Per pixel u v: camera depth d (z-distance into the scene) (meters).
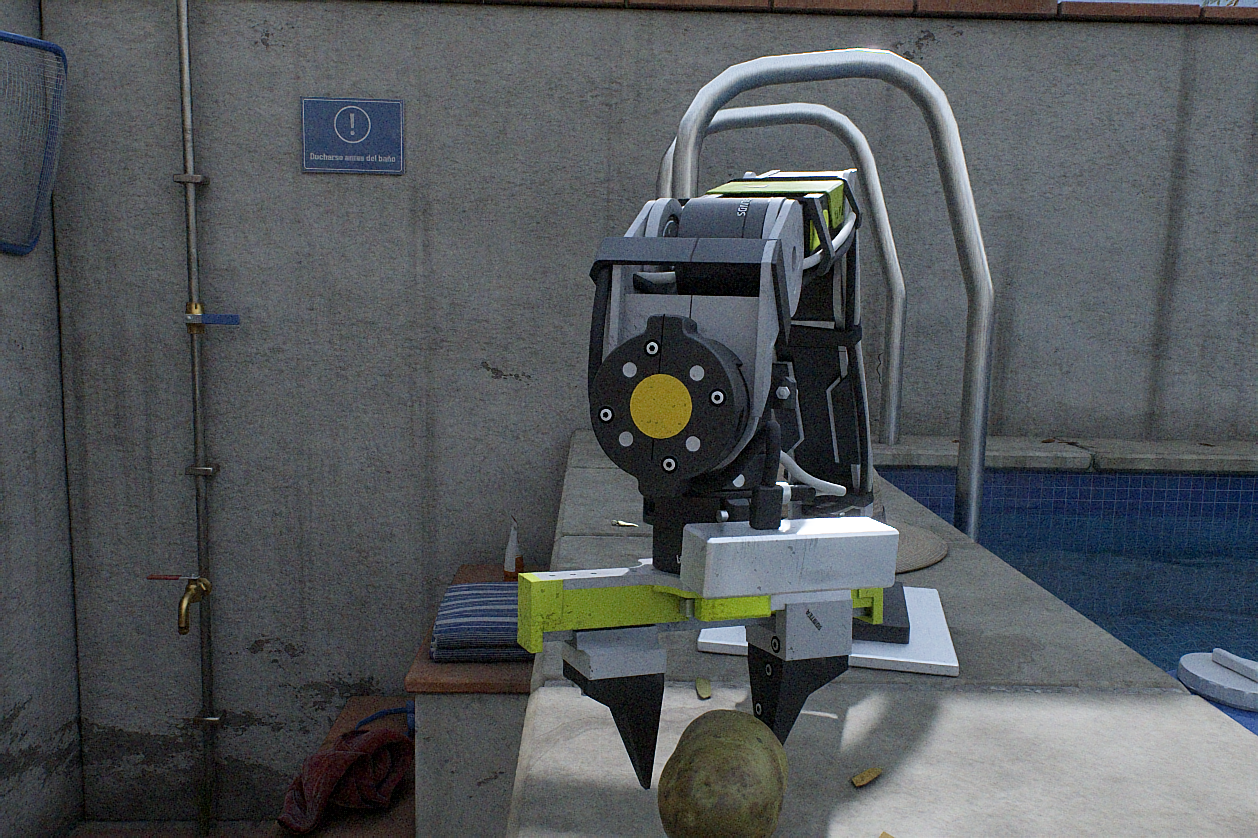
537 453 2.236
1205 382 2.259
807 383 0.789
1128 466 2.047
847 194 0.627
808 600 0.499
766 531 0.417
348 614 2.274
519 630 0.472
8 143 1.804
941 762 0.697
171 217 2.146
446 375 2.207
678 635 0.931
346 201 2.151
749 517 0.463
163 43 2.098
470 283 2.182
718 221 0.468
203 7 2.092
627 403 0.419
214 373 2.192
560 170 2.154
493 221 2.165
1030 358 2.241
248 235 2.156
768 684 0.509
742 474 0.472
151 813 2.321
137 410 2.197
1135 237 2.212
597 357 0.450
